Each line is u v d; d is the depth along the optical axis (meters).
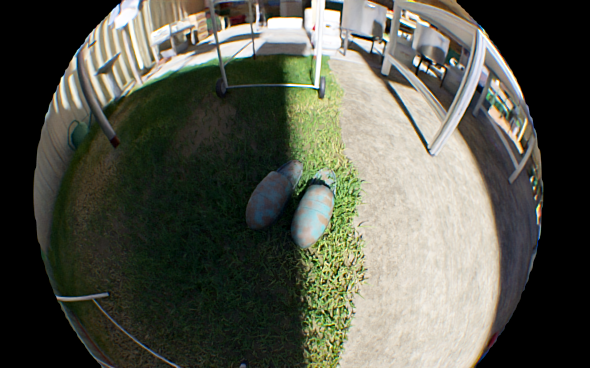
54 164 0.480
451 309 0.348
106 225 0.525
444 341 0.281
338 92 0.924
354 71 1.124
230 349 0.353
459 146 0.757
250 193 0.570
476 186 0.607
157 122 0.840
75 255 0.383
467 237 0.480
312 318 0.408
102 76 0.919
